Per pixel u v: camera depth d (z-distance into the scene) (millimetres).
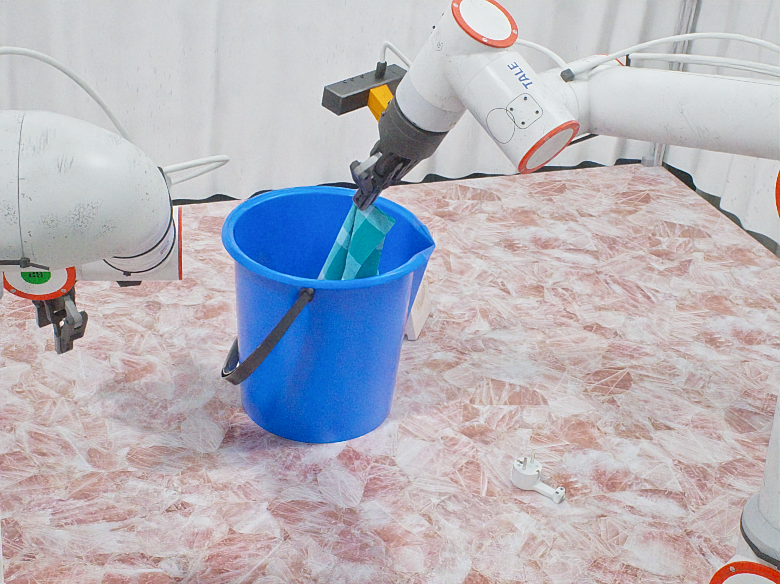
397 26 2155
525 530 1487
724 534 1510
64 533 1419
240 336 1591
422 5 2160
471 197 2292
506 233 2174
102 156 837
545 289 2009
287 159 2219
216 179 2204
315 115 2195
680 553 1473
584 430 1676
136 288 1910
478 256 2090
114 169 841
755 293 2053
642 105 1229
